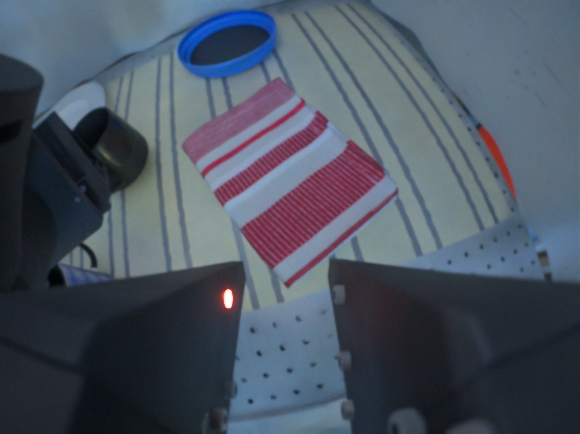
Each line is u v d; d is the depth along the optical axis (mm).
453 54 292
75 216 117
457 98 1077
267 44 355
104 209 138
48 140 104
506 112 256
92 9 319
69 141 119
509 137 268
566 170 175
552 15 116
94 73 446
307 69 367
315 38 392
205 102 366
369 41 380
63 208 111
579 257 183
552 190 201
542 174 217
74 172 122
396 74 349
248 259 284
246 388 240
